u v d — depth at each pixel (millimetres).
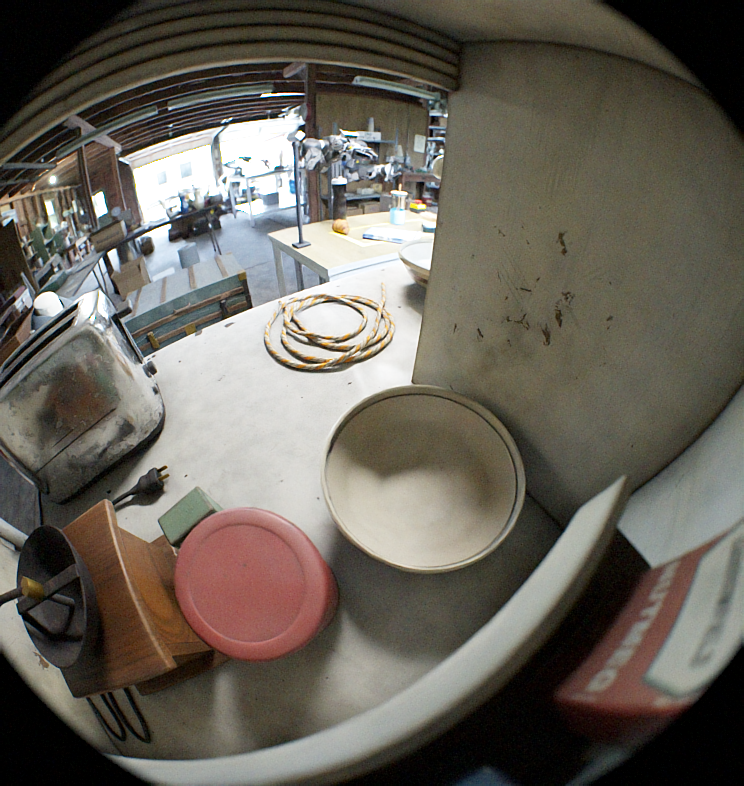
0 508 578
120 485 259
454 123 157
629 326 132
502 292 216
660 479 126
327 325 487
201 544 140
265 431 335
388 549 211
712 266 60
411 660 168
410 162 3291
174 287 1362
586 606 56
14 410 123
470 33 73
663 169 59
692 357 94
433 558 202
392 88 2016
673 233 77
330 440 251
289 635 109
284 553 143
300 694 139
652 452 138
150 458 293
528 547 238
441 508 270
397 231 1116
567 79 66
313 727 113
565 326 179
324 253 946
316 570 137
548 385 214
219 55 53
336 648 176
